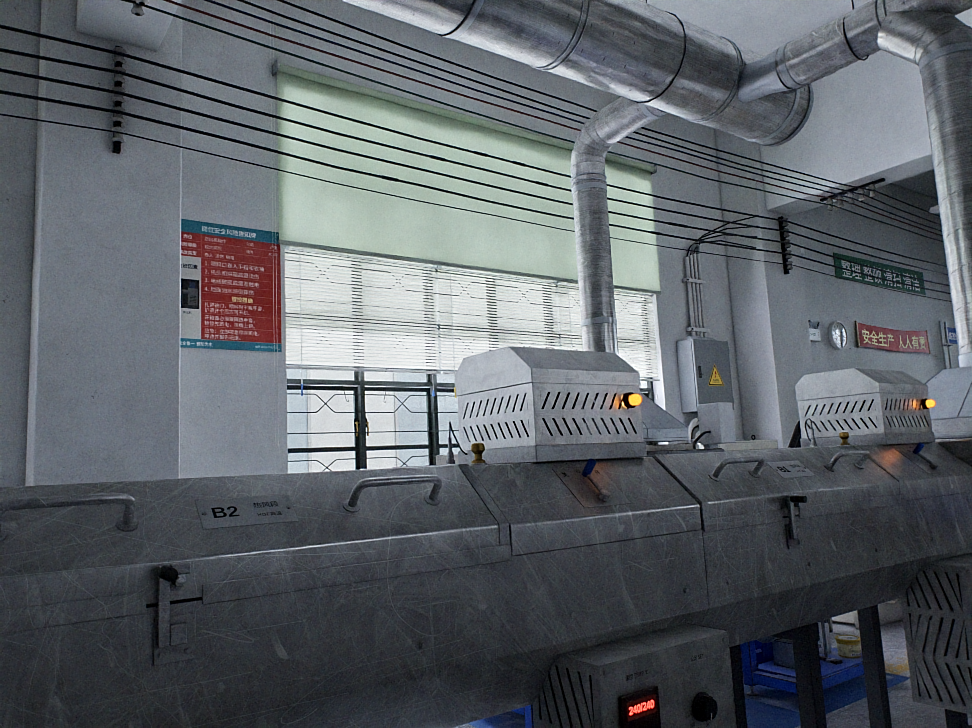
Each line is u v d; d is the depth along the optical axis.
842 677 3.467
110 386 3.404
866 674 2.203
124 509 0.853
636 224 6.165
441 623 1.033
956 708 1.779
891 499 1.764
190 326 4.010
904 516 1.794
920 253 9.159
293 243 4.385
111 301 3.456
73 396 3.312
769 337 6.467
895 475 1.821
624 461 1.416
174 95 3.757
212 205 4.176
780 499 1.519
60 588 0.780
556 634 1.144
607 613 1.209
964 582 1.775
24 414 3.521
